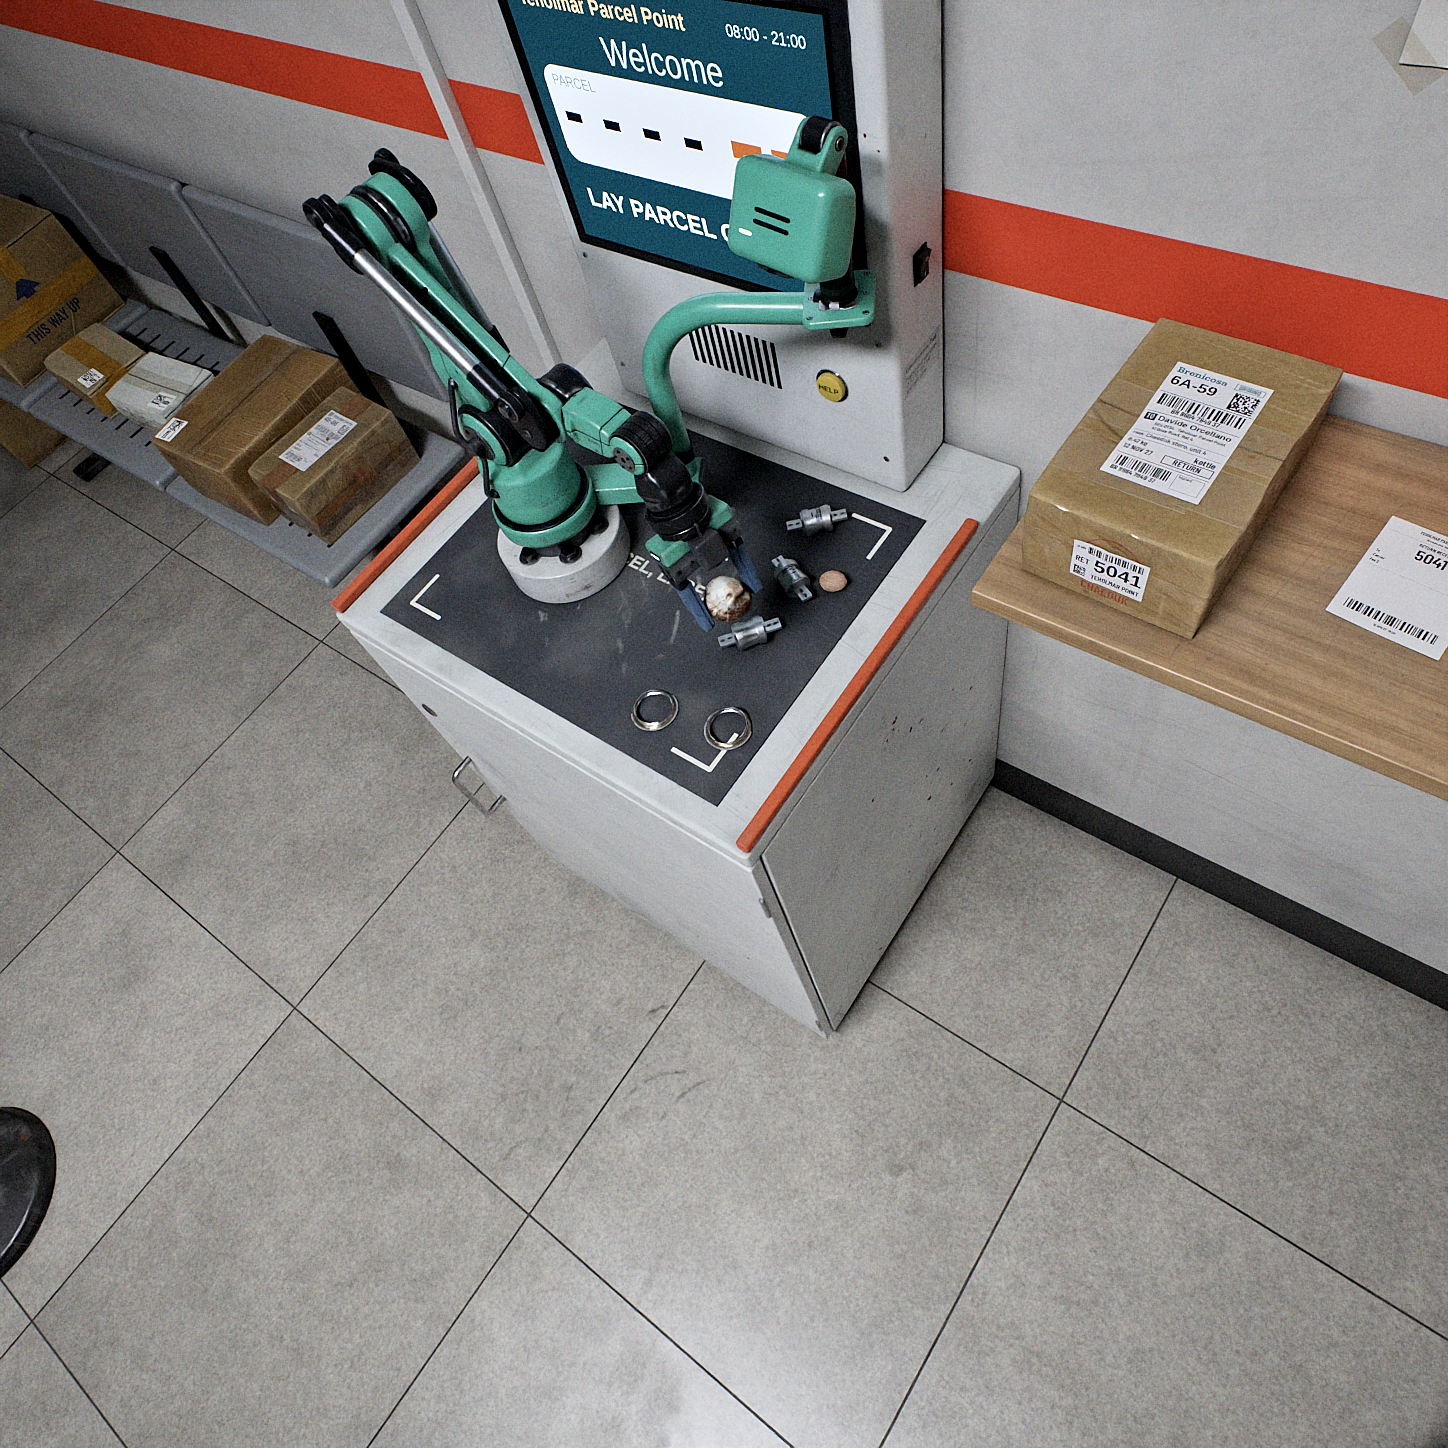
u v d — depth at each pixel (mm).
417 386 1776
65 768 2189
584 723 1022
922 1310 1393
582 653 1069
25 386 2182
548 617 1103
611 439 811
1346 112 657
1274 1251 1355
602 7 813
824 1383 1370
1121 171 776
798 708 987
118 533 2564
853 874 1246
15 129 1967
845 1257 1443
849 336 955
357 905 1883
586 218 1035
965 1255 1417
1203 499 699
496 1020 1719
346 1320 1520
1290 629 734
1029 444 1063
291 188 1571
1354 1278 1324
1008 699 1506
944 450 1126
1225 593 759
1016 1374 1337
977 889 1684
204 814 2057
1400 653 709
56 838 2094
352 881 1912
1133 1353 1326
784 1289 1436
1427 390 769
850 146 780
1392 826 1207
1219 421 731
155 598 2415
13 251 2064
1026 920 1643
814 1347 1394
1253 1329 1316
